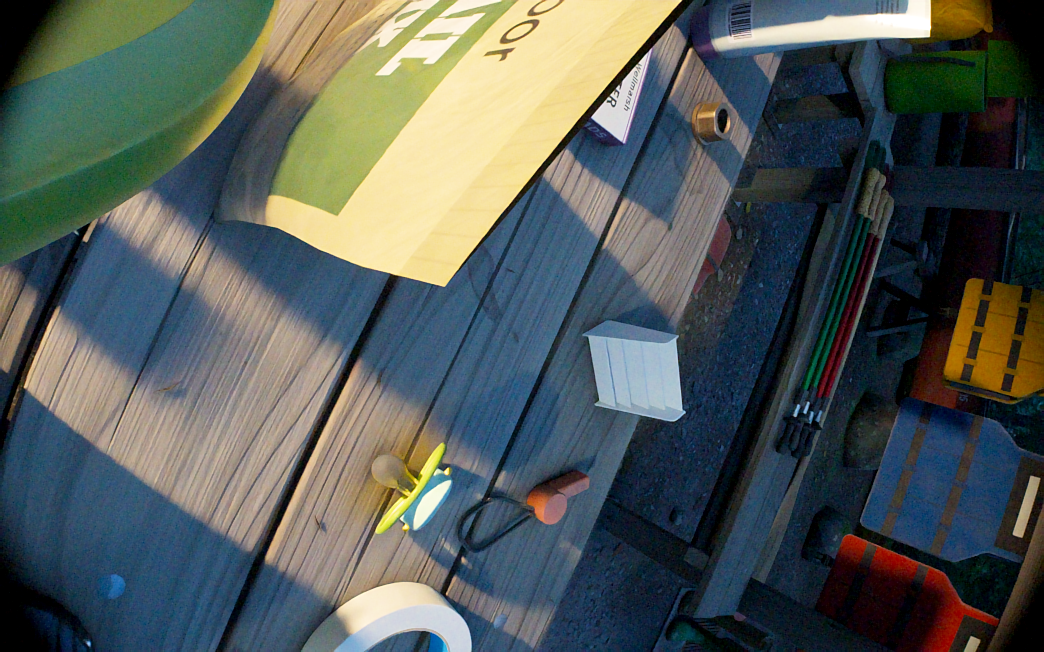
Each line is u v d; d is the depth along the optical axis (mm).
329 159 94
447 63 90
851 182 1241
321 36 219
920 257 2444
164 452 210
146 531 210
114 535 201
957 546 1084
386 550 293
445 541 320
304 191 96
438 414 299
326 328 248
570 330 355
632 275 387
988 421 1138
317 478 259
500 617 366
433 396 294
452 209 56
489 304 307
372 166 82
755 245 2061
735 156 448
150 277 196
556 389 358
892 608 1123
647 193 380
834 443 3264
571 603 1726
